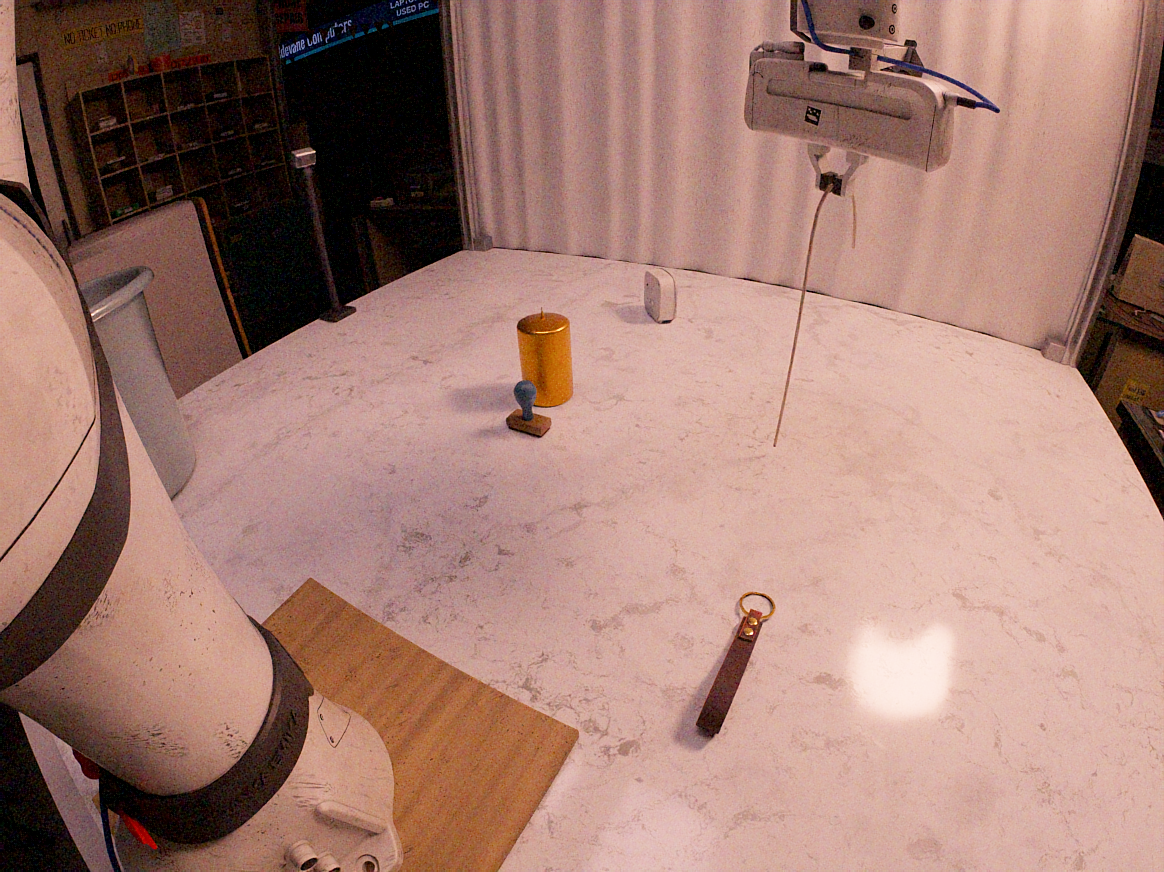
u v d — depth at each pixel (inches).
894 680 13.58
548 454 23.42
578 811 11.23
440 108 289.25
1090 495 19.35
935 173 30.67
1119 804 8.35
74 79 50.03
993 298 33.40
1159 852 6.64
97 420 3.02
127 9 52.51
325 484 21.90
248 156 83.88
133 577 4.54
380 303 40.75
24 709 3.61
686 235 43.34
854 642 14.89
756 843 10.25
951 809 9.99
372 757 11.06
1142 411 31.08
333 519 20.06
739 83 33.69
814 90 14.45
